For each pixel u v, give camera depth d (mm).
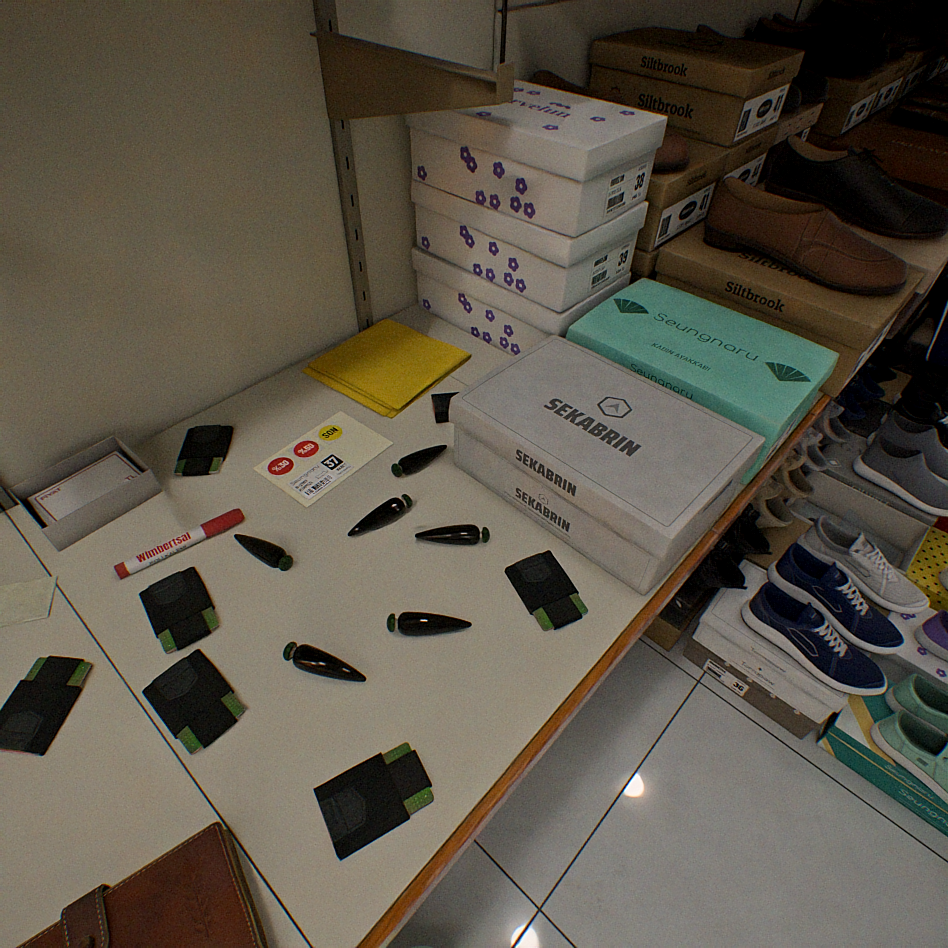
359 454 791
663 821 1204
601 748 1301
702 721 1346
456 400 700
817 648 1168
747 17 1422
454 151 816
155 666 581
